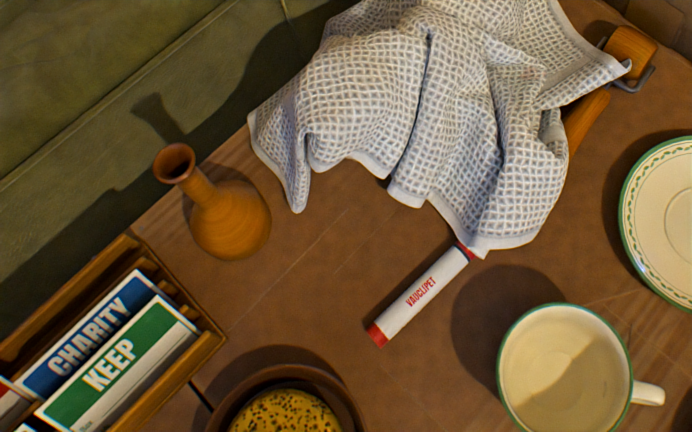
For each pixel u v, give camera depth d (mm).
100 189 629
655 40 630
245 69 700
